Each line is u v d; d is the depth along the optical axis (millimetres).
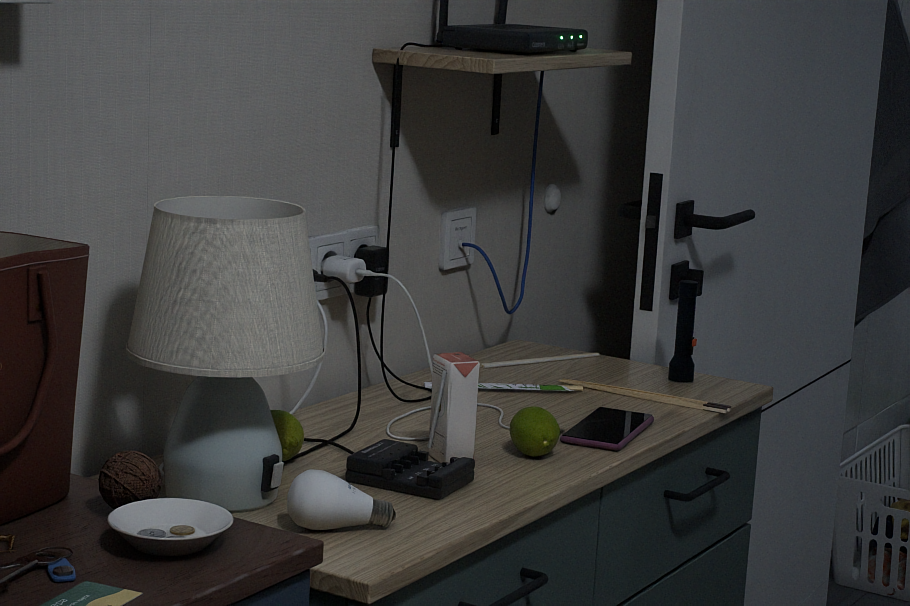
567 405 2293
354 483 1919
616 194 2919
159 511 1587
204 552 1538
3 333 1519
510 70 2197
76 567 1486
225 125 2026
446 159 2448
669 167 2521
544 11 2619
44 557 1490
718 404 2311
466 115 2475
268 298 1733
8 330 1524
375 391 2310
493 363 2481
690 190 2601
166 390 2008
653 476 2176
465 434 2000
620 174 2921
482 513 1842
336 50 2188
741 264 2839
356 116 2246
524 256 2682
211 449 1782
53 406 1596
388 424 2145
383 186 2324
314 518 1735
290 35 2104
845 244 3319
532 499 1898
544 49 2304
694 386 2431
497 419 2207
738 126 2735
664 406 2315
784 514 3235
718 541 2414
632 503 2134
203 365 1722
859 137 3296
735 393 2404
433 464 1955
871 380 4261
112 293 1906
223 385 1797
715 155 2668
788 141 2950
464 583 1805
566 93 2717
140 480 1603
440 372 1996
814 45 2993
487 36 2282
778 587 3269
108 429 1934
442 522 1807
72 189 1830
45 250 1555
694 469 2285
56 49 1780
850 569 3993
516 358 2536
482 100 2506
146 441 1992
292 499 1740
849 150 3254
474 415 2000
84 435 1902
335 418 2171
